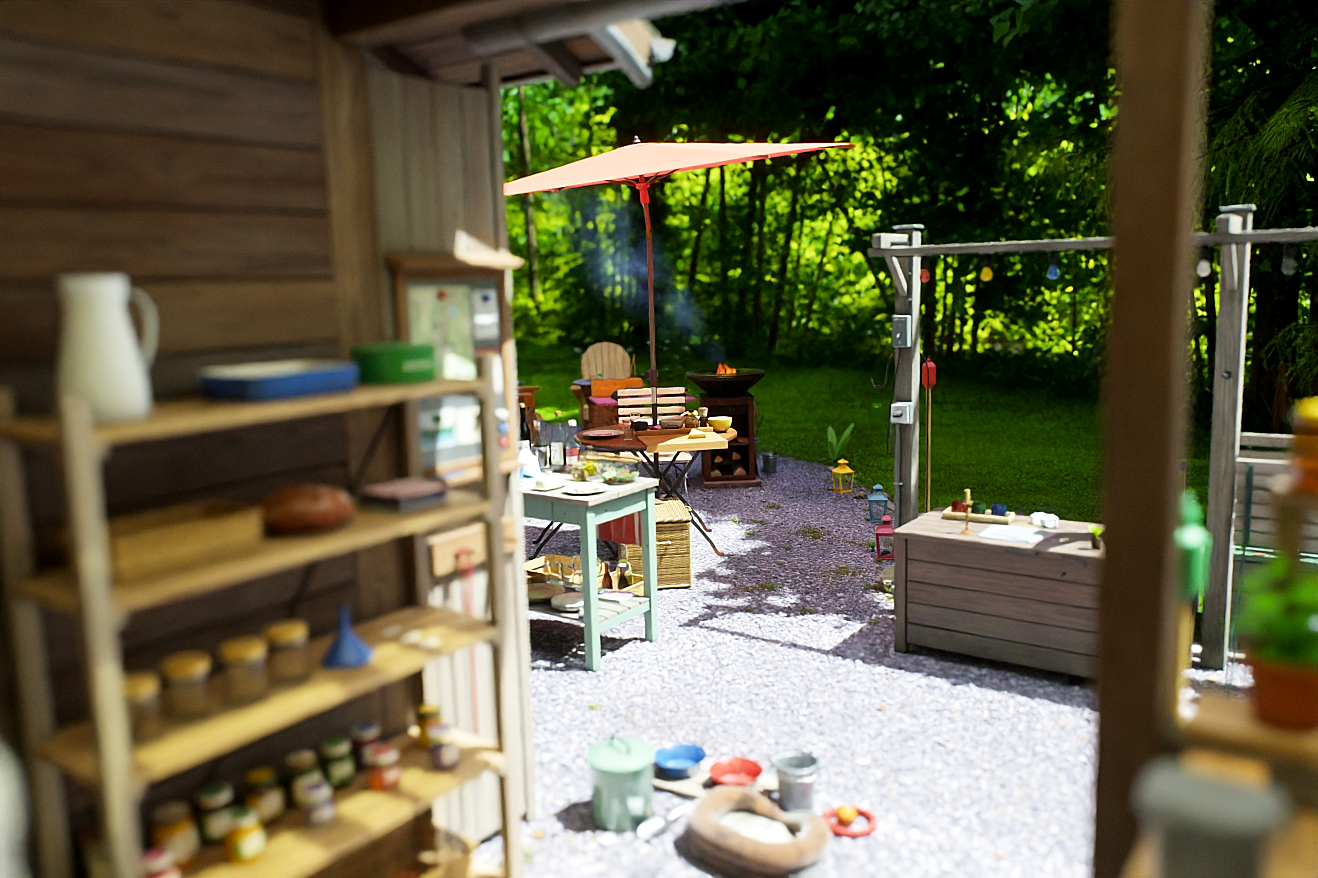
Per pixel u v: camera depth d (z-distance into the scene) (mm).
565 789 3417
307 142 2407
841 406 12682
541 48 2964
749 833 3028
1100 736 1608
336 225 2486
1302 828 1433
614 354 11474
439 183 2749
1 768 1965
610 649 4712
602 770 3097
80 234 2010
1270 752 1497
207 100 2202
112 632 1778
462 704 2942
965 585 4312
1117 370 1519
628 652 4637
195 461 2234
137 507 2137
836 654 4560
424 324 2722
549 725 3896
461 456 2861
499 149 2909
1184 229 1446
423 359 2397
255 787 2281
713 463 8470
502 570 2552
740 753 3647
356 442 2574
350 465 2564
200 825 2216
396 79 2613
